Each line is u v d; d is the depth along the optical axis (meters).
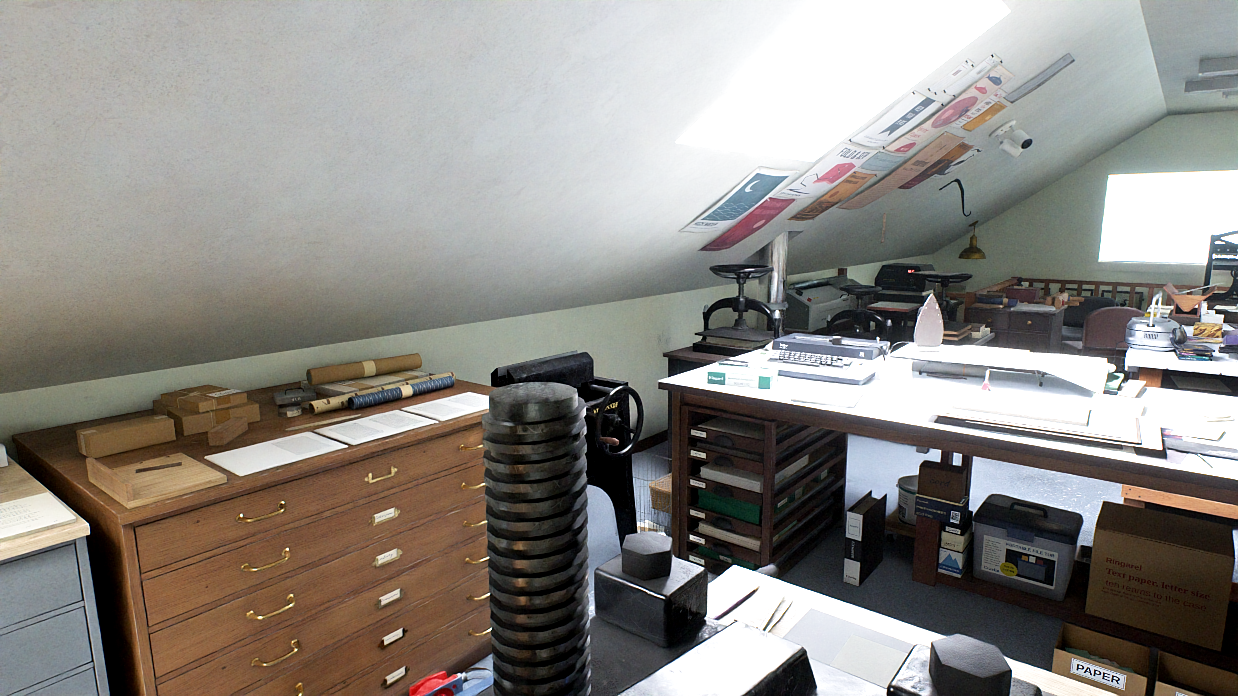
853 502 3.716
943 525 2.820
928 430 2.270
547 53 1.752
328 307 2.494
